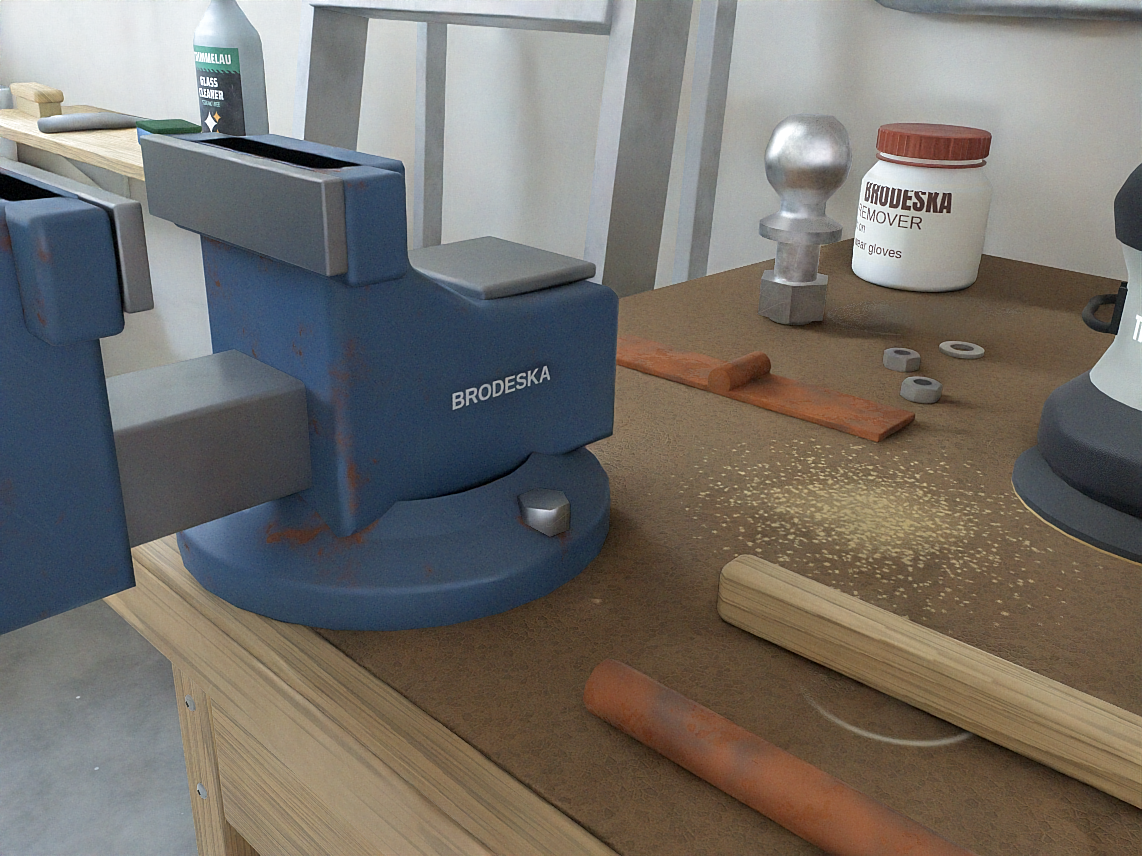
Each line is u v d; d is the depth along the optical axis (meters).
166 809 1.501
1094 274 0.778
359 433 0.322
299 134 1.073
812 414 0.494
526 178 1.170
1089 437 0.393
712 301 0.681
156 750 1.614
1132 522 0.384
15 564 0.260
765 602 0.317
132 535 0.298
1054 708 0.266
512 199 1.194
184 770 1.576
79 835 1.452
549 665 0.313
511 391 0.364
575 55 1.074
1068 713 0.264
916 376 0.559
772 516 0.406
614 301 0.389
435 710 0.292
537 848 0.247
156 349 1.975
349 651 0.317
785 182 0.602
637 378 0.544
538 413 0.377
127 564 0.283
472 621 0.334
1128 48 0.725
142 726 1.665
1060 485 0.410
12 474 0.254
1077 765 0.265
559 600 0.346
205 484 0.310
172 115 1.701
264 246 0.303
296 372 0.327
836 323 0.644
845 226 0.911
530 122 1.143
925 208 0.690
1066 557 0.382
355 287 0.306
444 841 0.266
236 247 0.333
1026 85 0.778
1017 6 0.747
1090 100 0.750
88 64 1.868
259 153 0.316
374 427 0.326
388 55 1.282
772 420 0.496
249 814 0.467
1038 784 0.272
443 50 1.133
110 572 0.279
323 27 1.046
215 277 0.348
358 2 0.971
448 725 0.288
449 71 1.213
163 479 0.300
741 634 0.331
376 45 1.293
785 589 0.313
